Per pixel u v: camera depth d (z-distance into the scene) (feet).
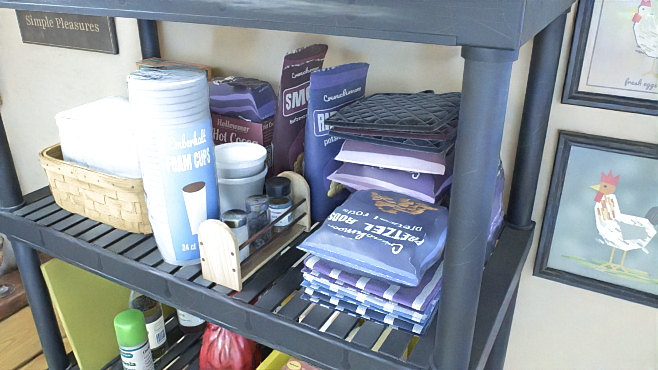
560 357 3.407
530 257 3.253
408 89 3.239
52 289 3.462
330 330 2.216
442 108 2.533
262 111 3.355
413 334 2.173
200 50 3.936
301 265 2.661
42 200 3.330
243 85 3.356
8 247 5.269
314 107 2.795
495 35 1.405
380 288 2.183
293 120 3.104
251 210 2.598
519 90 2.917
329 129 2.903
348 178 2.787
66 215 3.149
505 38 1.395
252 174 2.932
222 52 3.841
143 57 3.942
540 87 2.645
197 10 1.864
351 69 2.987
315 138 2.861
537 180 2.884
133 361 3.394
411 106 2.627
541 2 1.597
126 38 4.273
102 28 4.279
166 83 2.245
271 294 2.443
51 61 4.869
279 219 2.669
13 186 3.165
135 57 4.302
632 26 2.509
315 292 2.356
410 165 2.583
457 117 2.585
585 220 2.965
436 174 2.659
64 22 4.483
